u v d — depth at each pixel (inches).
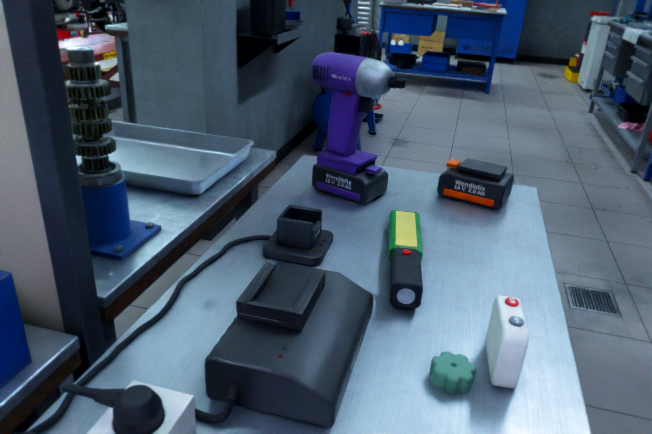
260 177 43.48
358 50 147.55
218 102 98.26
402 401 20.38
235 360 18.92
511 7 311.35
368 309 23.76
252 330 20.48
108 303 25.79
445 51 349.19
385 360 22.44
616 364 77.89
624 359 79.01
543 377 22.02
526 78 285.25
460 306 26.33
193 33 88.63
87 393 16.62
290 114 149.68
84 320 24.20
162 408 16.83
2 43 19.65
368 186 36.02
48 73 19.79
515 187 41.30
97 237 29.10
